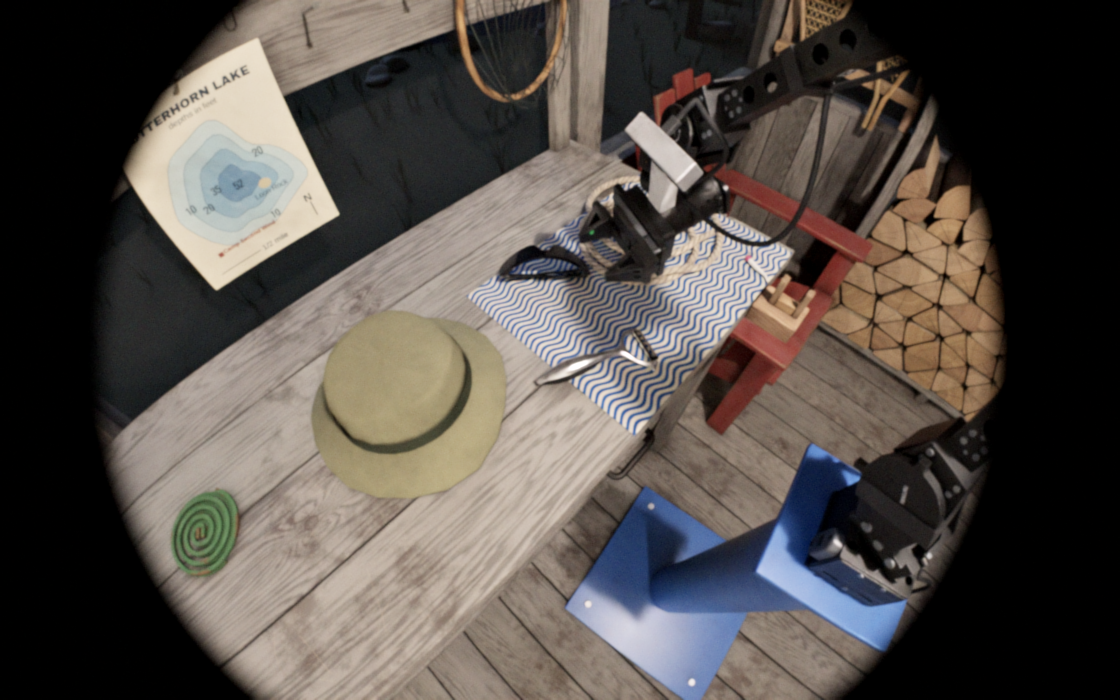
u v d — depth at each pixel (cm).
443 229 73.0
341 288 65.5
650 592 112.9
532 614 112.5
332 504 45.5
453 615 38.8
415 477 45.6
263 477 47.4
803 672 98.3
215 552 41.3
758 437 140.8
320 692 34.3
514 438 49.7
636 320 59.4
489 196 78.3
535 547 43.8
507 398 52.9
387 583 40.6
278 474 47.6
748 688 97.8
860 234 127.3
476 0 51.9
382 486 45.6
